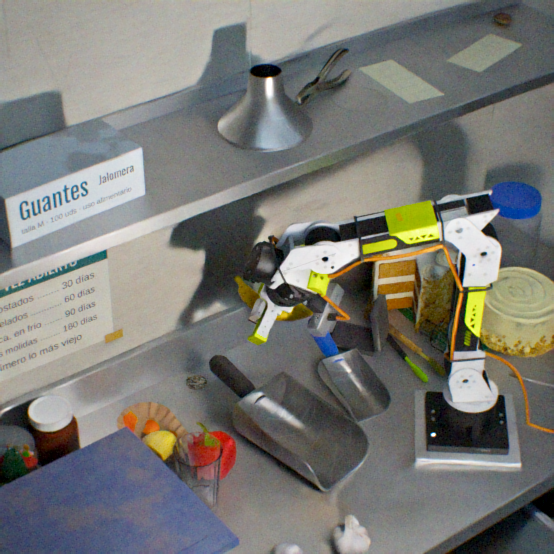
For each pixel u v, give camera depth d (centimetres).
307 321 240.1
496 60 213.0
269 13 199.9
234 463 205.4
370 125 193.6
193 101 198.1
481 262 189.4
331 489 203.3
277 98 187.2
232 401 221.1
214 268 222.1
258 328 197.4
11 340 201.3
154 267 213.0
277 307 199.7
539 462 208.6
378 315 225.5
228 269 224.5
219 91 200.4
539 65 212.0
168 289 217.8
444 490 203.3
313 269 188.4
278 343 234.6
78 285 204.2
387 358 231.1
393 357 231.4
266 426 215.7
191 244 215.7
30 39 175.3
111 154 170.2
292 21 203.8
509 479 205.3
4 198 160.9
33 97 180.7
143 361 219.8
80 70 183.3
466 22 226.3
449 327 204.6
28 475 189.6
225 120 190.8
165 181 179.6
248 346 233.8
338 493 202.7
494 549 245.4
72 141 173.1
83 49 181.8
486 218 184.9
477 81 206.6
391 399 221.7
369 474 206.3
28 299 199.2
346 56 213.8
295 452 210.4
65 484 187.9
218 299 226.9
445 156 246.0
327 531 195.9
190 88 197.1
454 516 198.5
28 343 203.9
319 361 230.3
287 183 222.5
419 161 241.8
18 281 162.9
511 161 260.3
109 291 209.1
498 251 188.9
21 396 208.2
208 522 182.1
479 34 222.0
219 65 199.2
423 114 196.8
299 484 204.4
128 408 216.6
